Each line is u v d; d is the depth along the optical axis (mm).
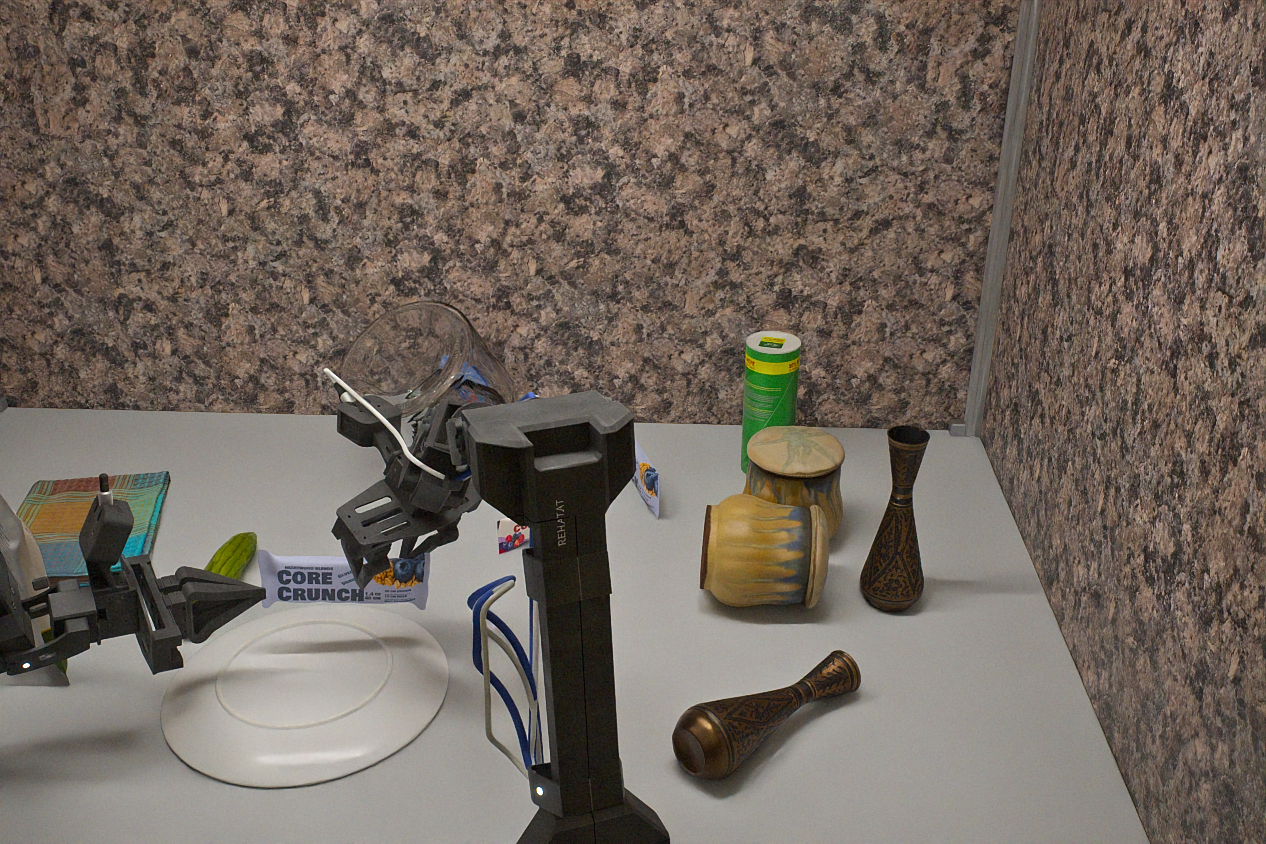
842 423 1685
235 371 1703
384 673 1187
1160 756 1004
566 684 758
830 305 1609
